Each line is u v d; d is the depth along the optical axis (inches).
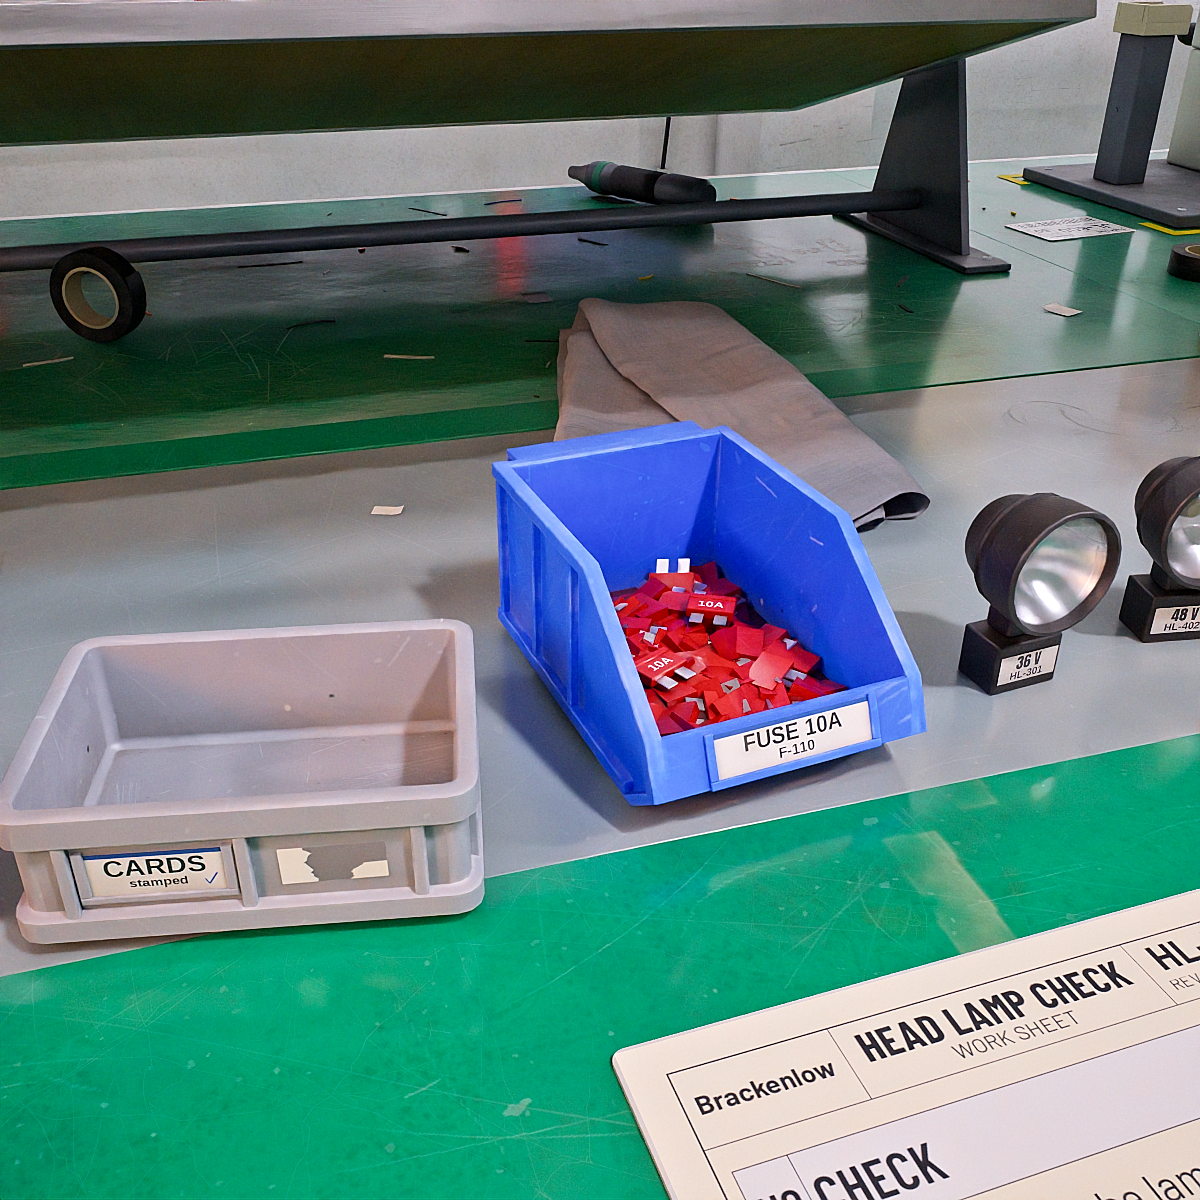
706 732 15.64
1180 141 53.00
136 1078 12.69
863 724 16.45
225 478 25.88
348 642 16.77
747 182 52.73
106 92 32.96
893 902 14.93
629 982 13.82
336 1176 11.72
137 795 16.23
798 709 16.10
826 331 34.61
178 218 46.62
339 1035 13.17
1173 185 49.92
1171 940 14.30
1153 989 13.65
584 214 39.83
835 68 38.83
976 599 21.47
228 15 26.80
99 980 13.83
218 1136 12.09
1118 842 15.89
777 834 16.01
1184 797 16.69
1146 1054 12.88
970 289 38.36
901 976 13.81
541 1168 11.80
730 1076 12.63
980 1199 11.44
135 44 26.62
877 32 32.75
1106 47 129.12
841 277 39.54
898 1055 12.87
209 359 32.41
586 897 15.00
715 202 41.08
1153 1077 12.63
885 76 41.61
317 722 17.33
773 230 45.12
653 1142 11.96
